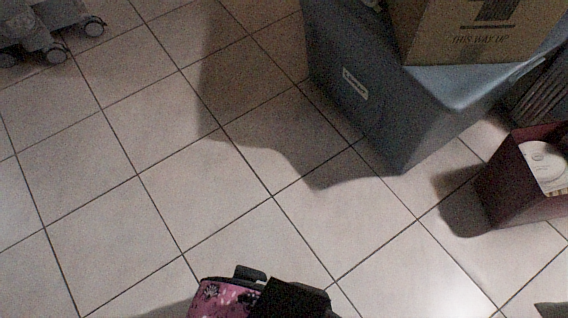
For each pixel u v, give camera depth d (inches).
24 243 44.02
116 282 41.76
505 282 41.10
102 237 44.27
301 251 43.18
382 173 47.76
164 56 57.85
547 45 33.98
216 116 52.32
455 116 36.33
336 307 40.20
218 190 46.97
